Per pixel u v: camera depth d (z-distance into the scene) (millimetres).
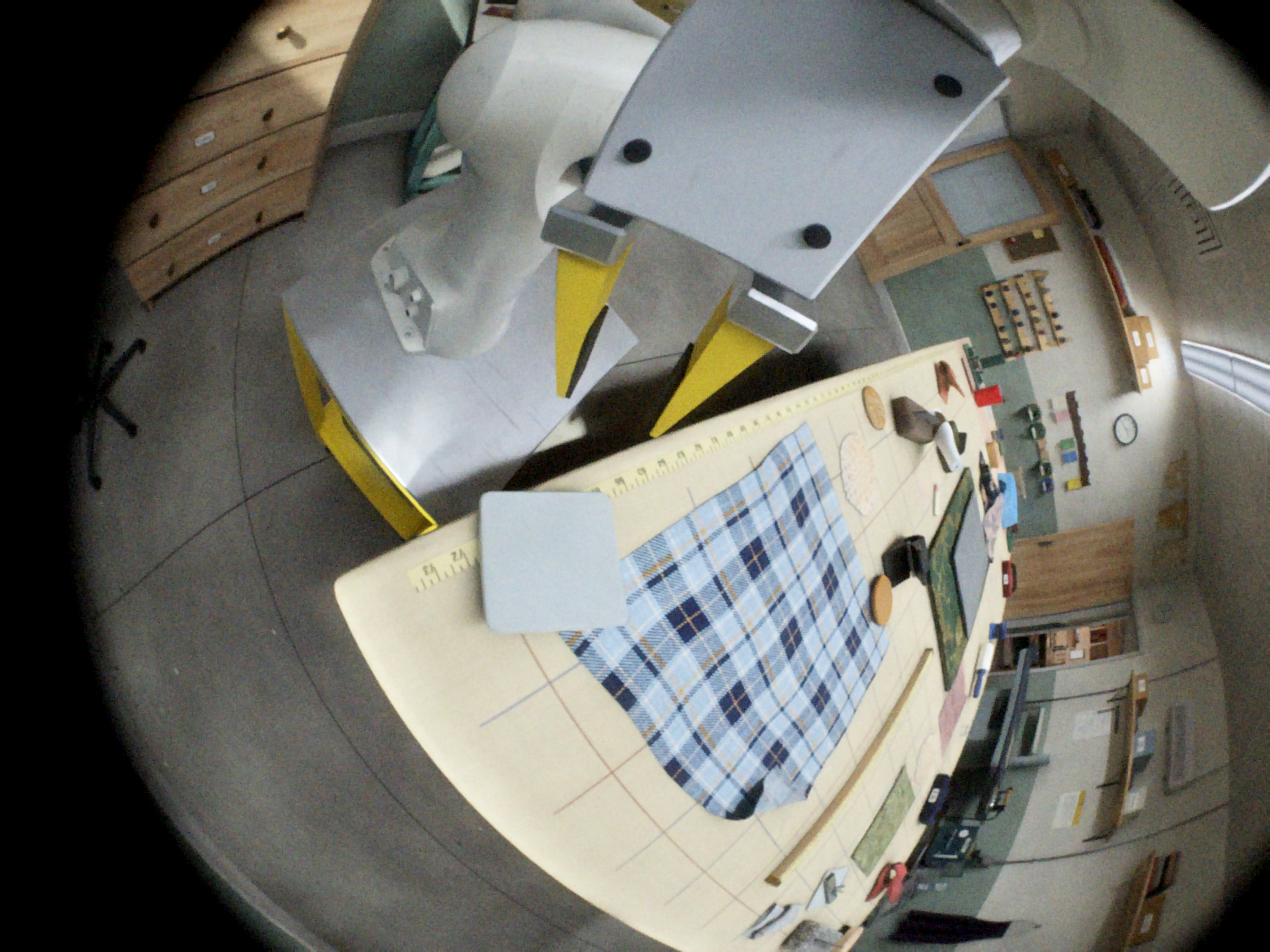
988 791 1567
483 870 659
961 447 1062
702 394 137
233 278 324
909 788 701
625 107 62
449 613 240
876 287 3651
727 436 475
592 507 309
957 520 1058
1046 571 3293
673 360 1663
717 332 116
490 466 431
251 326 455
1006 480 1922
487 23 320
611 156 72
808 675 506
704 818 347
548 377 501
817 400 631
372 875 318
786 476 535
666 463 407
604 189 78
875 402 762
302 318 249
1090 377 2664
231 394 418
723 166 73
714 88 58
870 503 695
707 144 69
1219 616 1262
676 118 64
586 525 301
